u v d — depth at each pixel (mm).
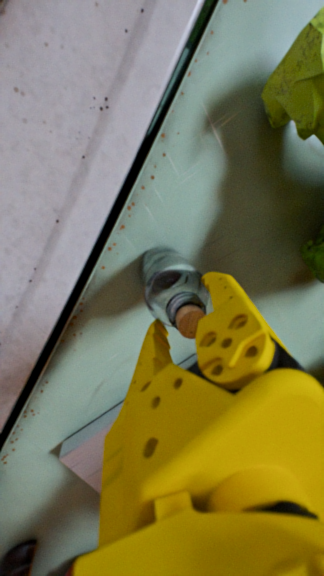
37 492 269
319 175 216
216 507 57
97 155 171
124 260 209
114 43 160
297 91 156
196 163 196
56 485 270
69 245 186
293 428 57
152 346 125
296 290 248
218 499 57
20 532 281
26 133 166
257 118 194
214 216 211
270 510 54
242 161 201
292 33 182
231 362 64
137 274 215
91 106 168
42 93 162
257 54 182
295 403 55
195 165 196
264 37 180
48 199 179
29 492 267
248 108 191
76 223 182
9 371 208
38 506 274
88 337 225
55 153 172
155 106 169
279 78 156
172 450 58
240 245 223
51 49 156
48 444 253
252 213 216
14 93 159
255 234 222
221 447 55
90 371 236
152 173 192
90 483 253
